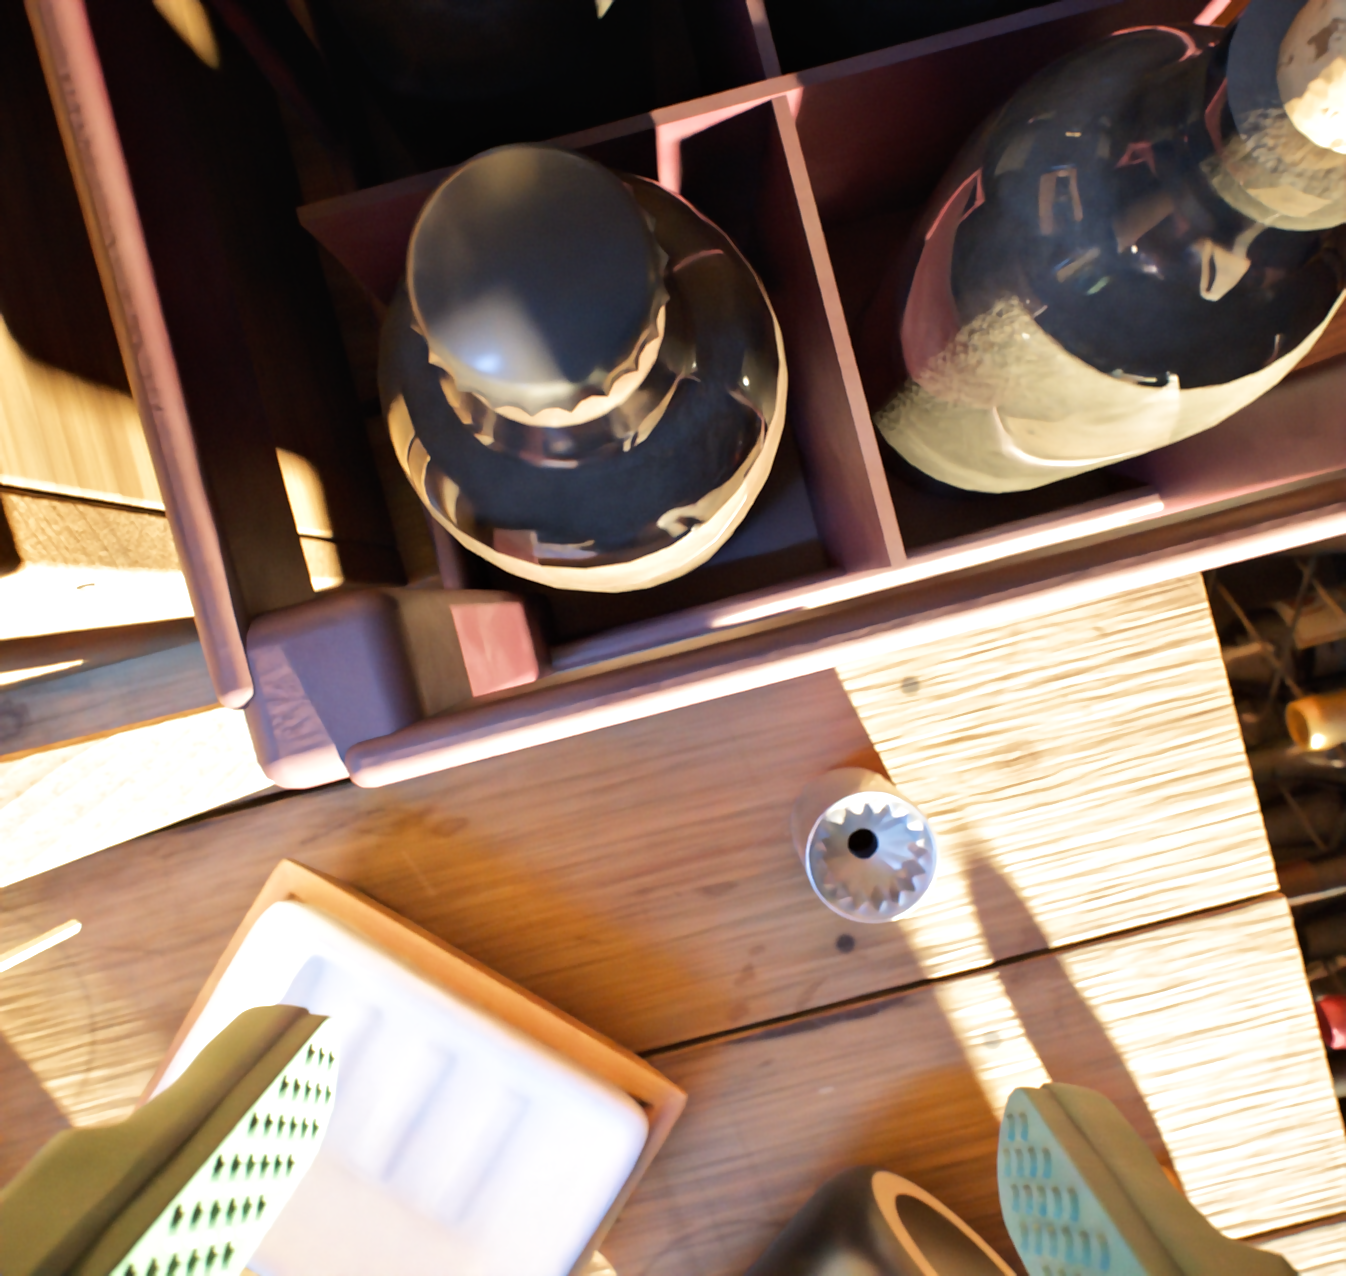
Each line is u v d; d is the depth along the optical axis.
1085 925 0.339
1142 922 0.340
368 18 0.206
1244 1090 0.341
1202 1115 0.341
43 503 0.149
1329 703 0.676
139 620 0.234
